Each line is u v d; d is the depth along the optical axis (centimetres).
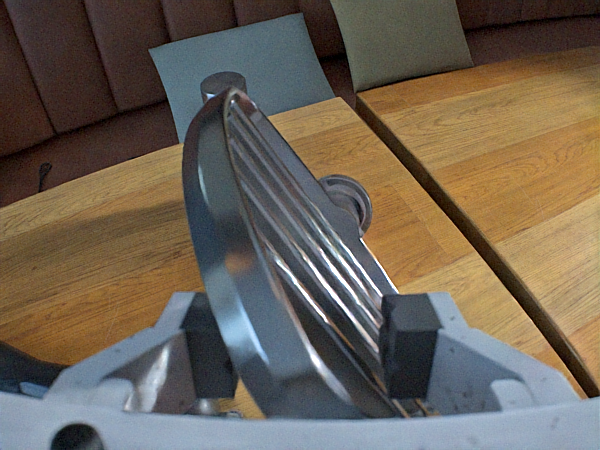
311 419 6.9
